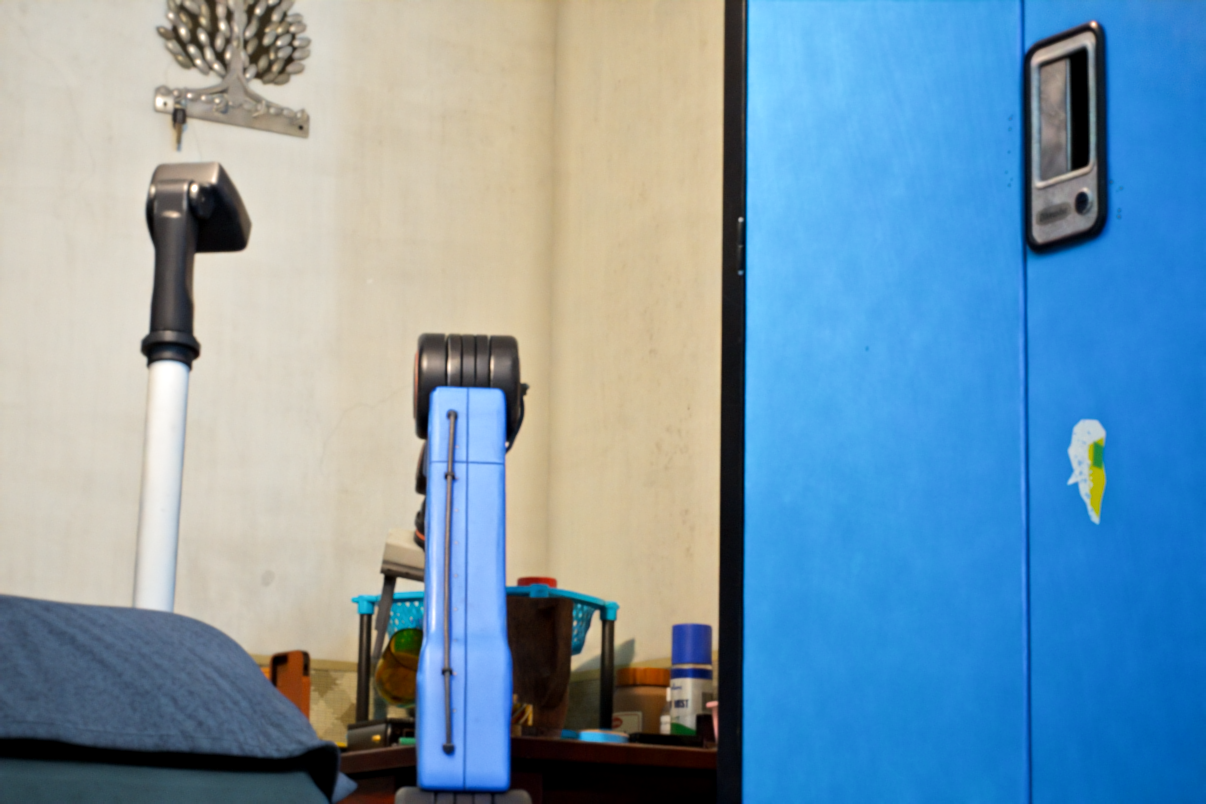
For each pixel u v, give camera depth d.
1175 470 2.490
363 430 4.472
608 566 4.454
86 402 4.253
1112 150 2.597
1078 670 2.561
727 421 3.030
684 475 4.315
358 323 4.494
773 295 2.990
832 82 2.947
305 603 4.383
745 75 3.074
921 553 2.753
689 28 4.432
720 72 4.352
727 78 3.097
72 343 4.255
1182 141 2.526
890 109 2.865
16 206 4.242
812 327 2.930
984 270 2.723
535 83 4.715
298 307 4.446
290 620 4.367
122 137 4.341
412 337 4.537
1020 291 2.679
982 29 2.763
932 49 2.821
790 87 3.005
